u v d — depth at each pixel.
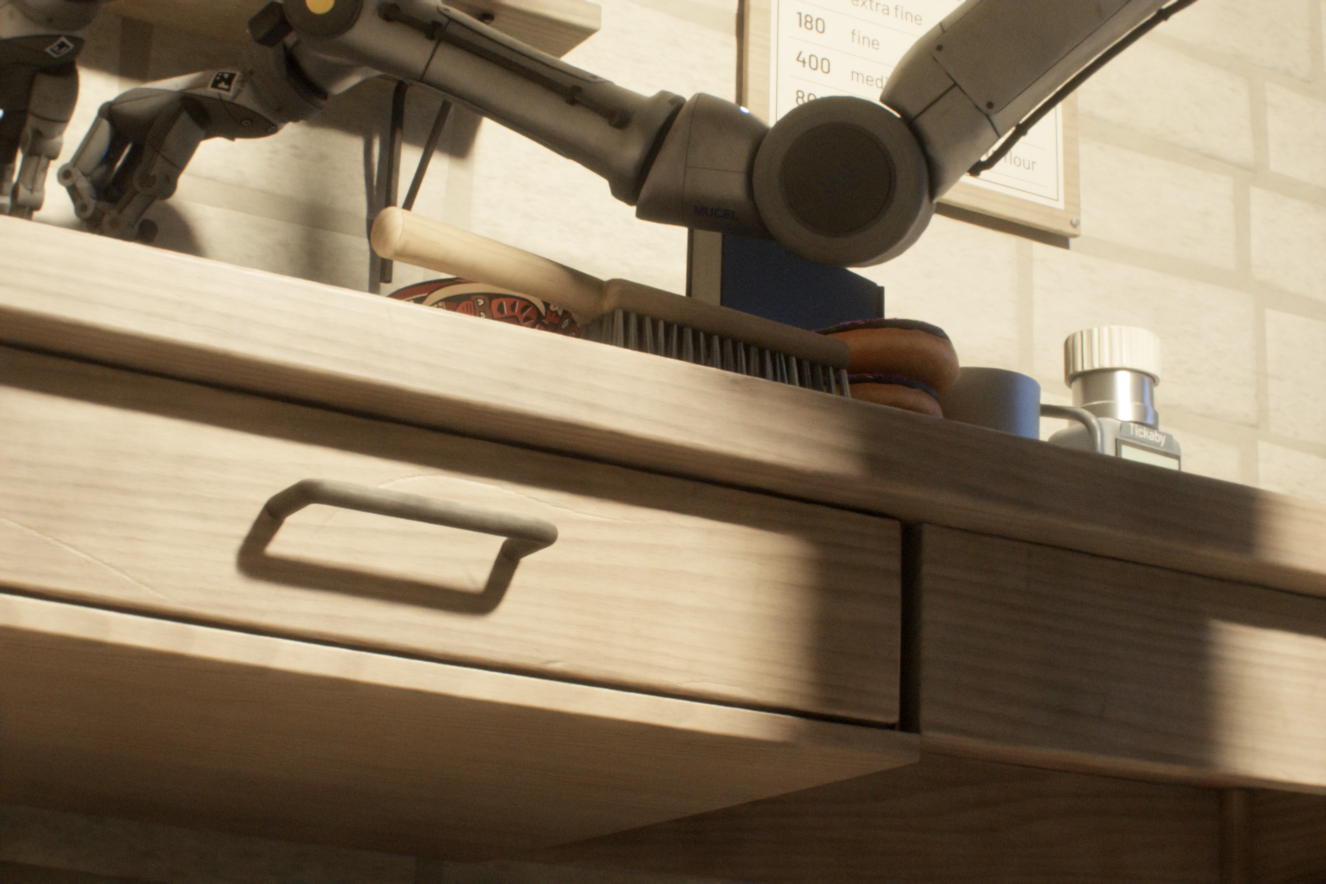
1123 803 2.152
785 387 1.359
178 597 1.204
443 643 1.267
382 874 1.888
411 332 1.258
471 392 1.266
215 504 1.224
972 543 1.446
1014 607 1.450
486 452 1.303
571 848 1.890
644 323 1.408
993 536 1.455
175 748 1.431
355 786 1.523
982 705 1.423
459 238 1.354
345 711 1.312
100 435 1.203
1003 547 1.456
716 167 1.598
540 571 1.303
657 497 1.346
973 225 2.315
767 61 2.213
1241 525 1.497
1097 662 1.470
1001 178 2.312
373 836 1.704
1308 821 2.135
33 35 1.661
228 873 1.829
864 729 1.381
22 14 1.655
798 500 1.403
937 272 2.279
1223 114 2.502
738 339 1.441
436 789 1.521
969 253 2.302
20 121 1.762
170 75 1.954
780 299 1.755
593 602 1.313
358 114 2.029
